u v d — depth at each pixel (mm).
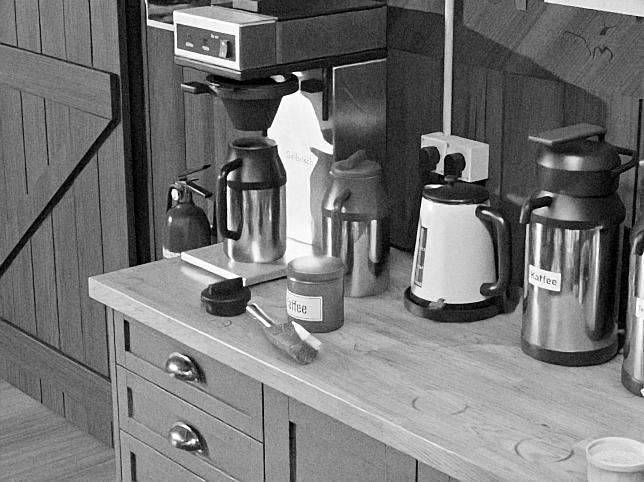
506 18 2709
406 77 2954
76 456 4140
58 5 3898
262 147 2811
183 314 2659
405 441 2193
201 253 2925
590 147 2362
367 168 2692
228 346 2517
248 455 2626
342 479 2418
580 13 2570
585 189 2334
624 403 2273
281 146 2972
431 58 2886
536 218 2376
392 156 3035
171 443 2759
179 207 3514
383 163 2935
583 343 2402
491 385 2344
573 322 2391
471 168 2792
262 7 2797
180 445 2739
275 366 2424
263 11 2750
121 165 3807
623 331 2565
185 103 3593
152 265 2924
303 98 2885
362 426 2268
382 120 2906
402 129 2994
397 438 2206
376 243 2713
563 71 2627
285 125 2948
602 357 2422
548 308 2400
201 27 2722
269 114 2795
